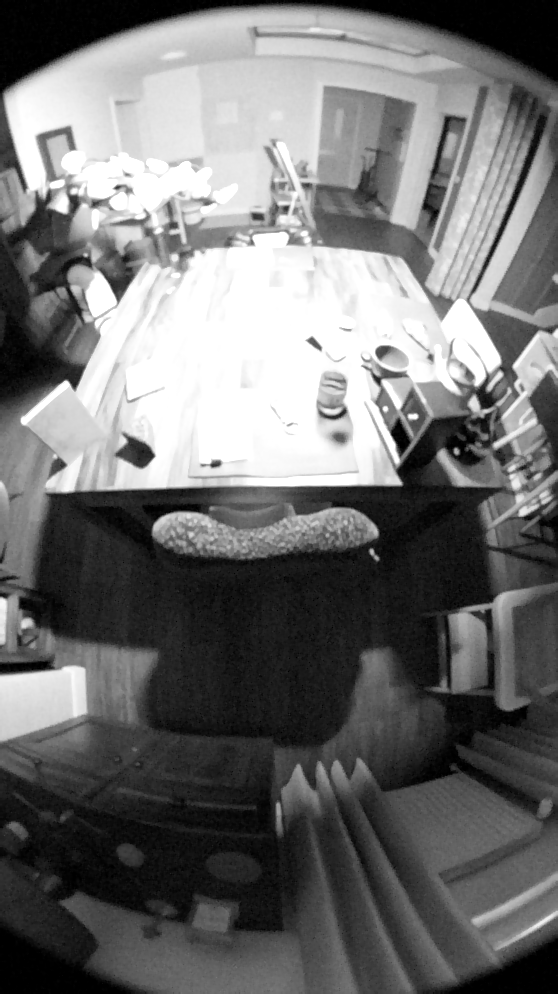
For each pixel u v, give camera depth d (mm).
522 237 1459
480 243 1708
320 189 3741
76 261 783
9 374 1806
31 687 828
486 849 408
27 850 269
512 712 1178
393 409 736
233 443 785
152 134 1581
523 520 1563
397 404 711
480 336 980
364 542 657
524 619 842
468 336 1052
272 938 235
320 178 3823
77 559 1417
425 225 3051
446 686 1159
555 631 821
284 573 953
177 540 624
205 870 353
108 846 348
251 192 2731
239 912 292
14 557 1394
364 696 1247
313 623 1363
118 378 874
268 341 932
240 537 648
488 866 365
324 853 564
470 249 1760
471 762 976
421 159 2020
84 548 1440
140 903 268
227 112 1472
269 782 690
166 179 546
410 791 923
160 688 1228
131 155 1789
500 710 1189
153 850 364
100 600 1354
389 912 237
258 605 1384
